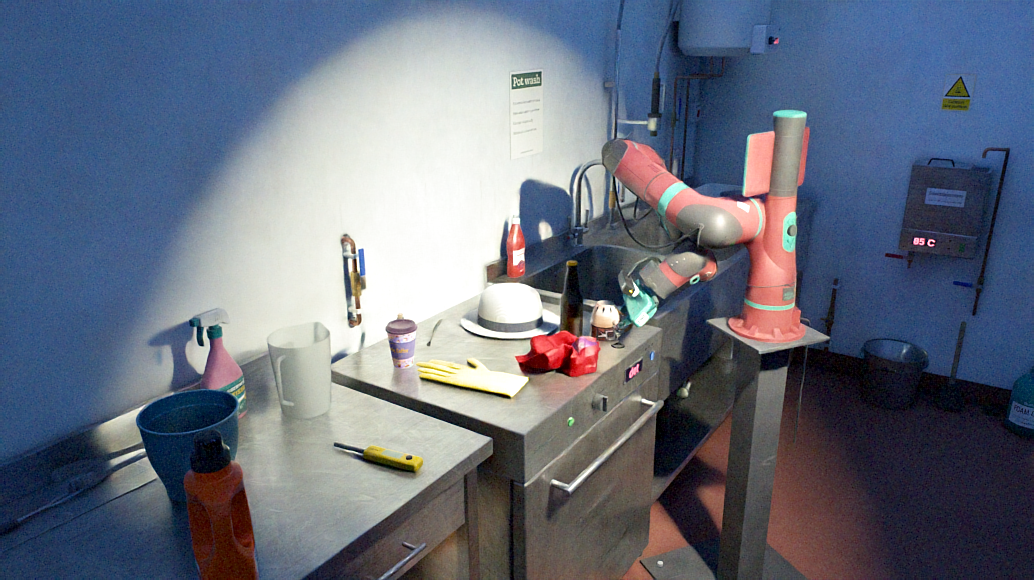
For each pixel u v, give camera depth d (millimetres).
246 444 1660
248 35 1732
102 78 1485
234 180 1770
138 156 1572
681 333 2540
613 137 3188
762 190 2043
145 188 1596
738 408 2292
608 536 2207
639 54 3361
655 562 2614
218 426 1414
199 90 1657
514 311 2212
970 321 3599
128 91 1531
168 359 1714
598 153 3214
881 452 3285
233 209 1782
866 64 3539
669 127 3776
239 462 1592
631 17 3236
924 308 3695
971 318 3593
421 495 1492
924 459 3231
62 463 1538
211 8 1646
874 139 3609
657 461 2865
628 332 2232
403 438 1676
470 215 2549
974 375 3655
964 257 3384
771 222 2064
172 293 1692
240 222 1805
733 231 2008
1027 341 3491
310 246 1997
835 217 3807
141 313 1640
